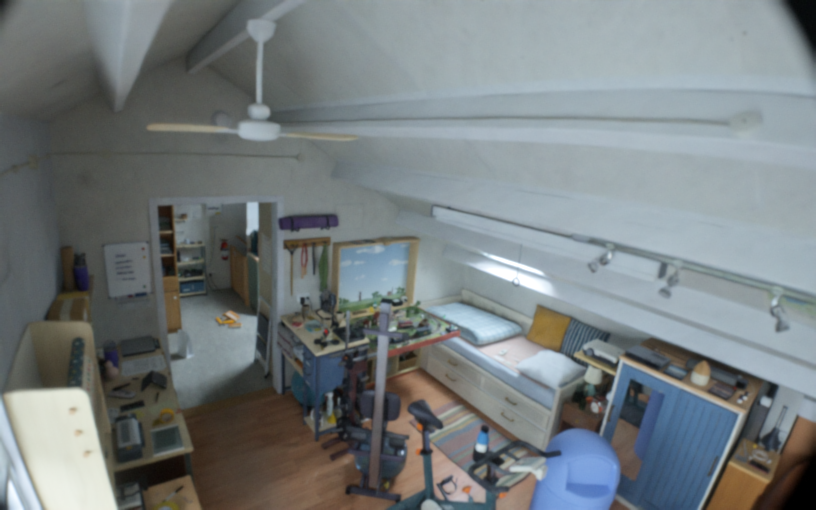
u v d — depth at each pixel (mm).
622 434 2964
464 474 3292
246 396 4099
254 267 5900
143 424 2289
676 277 1553
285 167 3661
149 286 3215
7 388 1113
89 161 2763
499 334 4362
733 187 1230
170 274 5091
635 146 1098
